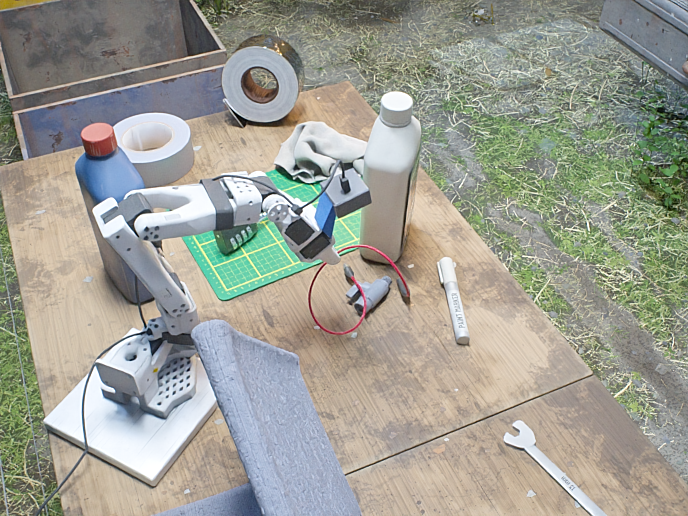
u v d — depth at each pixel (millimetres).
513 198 2510
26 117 1819
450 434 883
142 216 755
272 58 1247
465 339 969
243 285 1048
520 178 2583
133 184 917
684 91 2955
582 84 2992
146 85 1893
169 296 817
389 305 1024
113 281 1044
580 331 2106
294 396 806
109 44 2355
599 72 3058
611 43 3220
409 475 845
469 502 822
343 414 902
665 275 2256
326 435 829
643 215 2446
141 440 862
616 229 2400
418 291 1042
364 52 3181
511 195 2521
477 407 908
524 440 869
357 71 3076
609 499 823
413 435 881
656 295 2200
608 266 2284
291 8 3463
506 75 3047
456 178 2586
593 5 3463
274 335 989
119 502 825
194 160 1253
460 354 965
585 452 864
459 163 2644
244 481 841
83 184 936
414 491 832
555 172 2605
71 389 931
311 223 858
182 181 1215
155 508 820
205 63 2002
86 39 2316
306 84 3010
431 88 2983
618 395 1955
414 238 1117
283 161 1210
